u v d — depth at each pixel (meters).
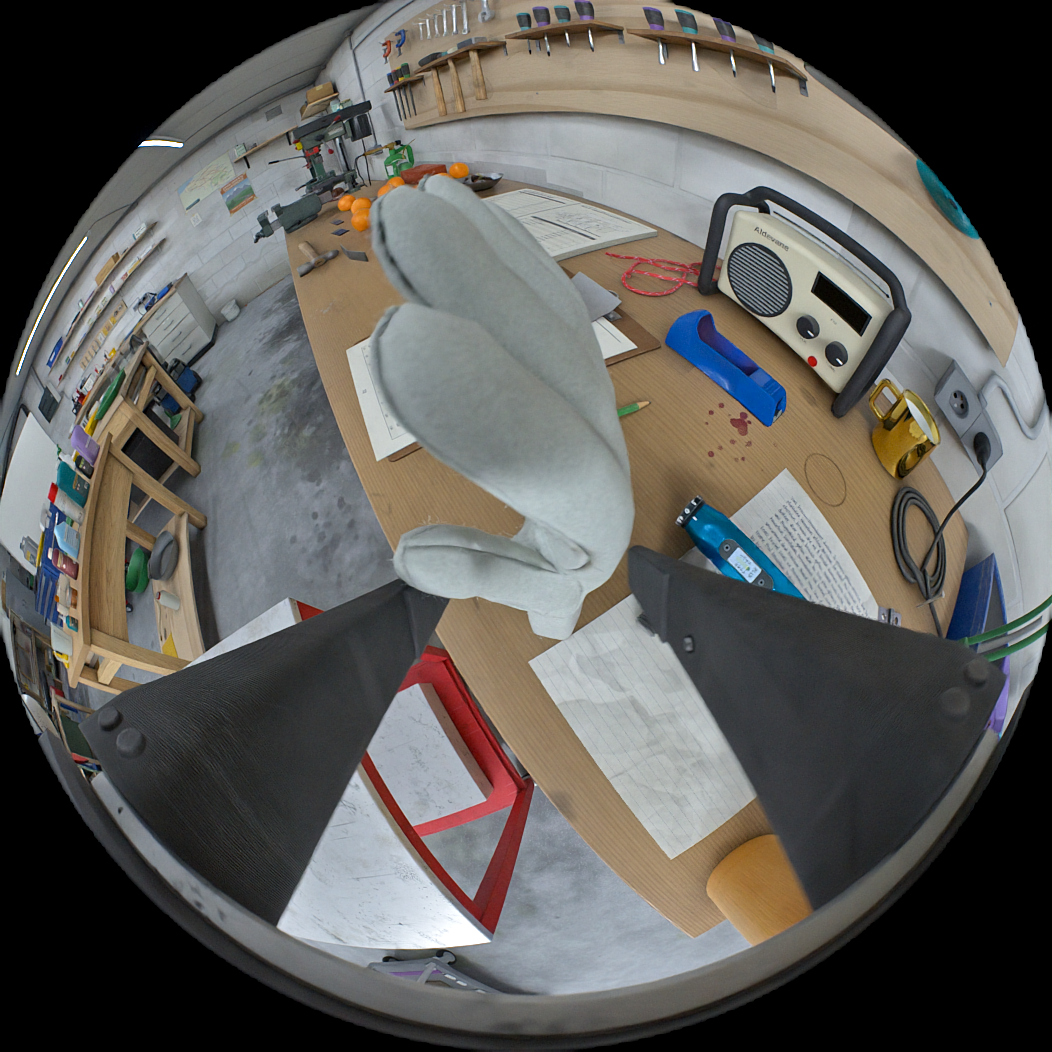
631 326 0.384
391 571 1.247
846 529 0.263
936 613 0.187
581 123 0.426
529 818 0.869
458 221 0.055
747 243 0.293
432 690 0.846
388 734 0.733
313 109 0.897
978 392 0.125
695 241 0.499
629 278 0.438
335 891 0.196
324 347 0.434
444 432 0.055
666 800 0.196
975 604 0.157
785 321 0.322
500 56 0.267
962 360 0.140
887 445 0.266
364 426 0.357
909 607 0.215
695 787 0.197
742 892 0.104
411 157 0.973
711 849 0.167
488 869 0.348
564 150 0.535
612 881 0.723
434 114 0.625
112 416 0.863
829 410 0.322
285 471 1.493
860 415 0.317
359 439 0.350
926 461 0.279
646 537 0.283
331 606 1.209
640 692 0.234
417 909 0.194
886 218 0.119
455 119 0.603
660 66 0.150
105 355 1.343
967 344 0.113
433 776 0.686
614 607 0.262
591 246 0.472
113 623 0.529
